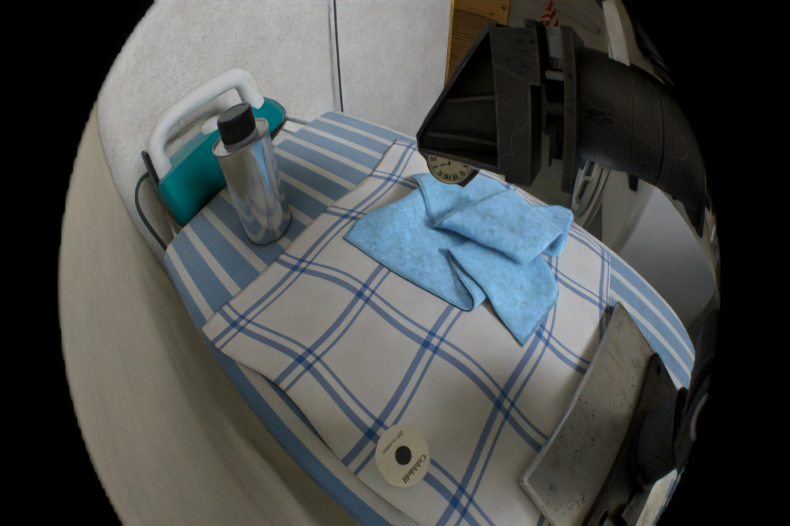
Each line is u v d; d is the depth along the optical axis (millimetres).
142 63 215
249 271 256
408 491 160
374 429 183
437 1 821
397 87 920
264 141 209
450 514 151
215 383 308
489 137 139
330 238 277
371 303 237
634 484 121
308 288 245
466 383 200
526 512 146
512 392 195
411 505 155
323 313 232
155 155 249
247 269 257
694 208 64
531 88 93
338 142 380
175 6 199
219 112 440
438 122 158
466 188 280
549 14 1365
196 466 113
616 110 82
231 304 235
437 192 286
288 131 451
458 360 210
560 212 294
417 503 156
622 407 165
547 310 229
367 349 215
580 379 195
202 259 266
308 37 522
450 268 254
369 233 272
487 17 1936
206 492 102
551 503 138
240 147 197
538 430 177
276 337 219
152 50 221
